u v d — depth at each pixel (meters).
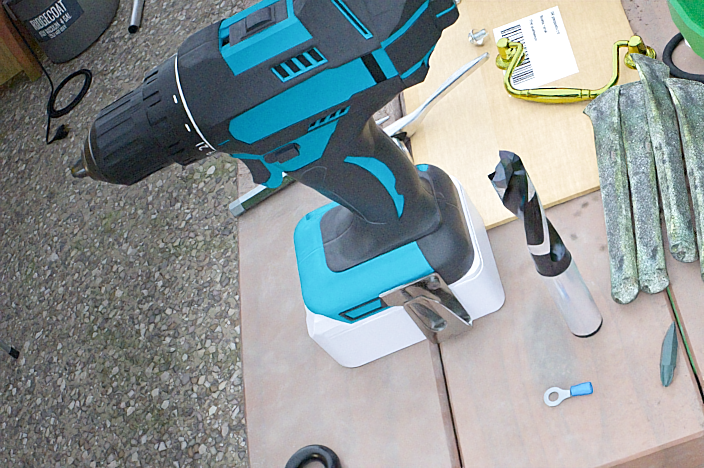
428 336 0.605
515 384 0.602
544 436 0.582
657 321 0.603
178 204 2.001
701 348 0.588
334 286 0.571
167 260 1.933
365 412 0.613
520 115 0.699
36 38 2.330
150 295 1.897
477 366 0.613
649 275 0.603
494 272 0.623
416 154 0.702
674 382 0.582
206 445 1.691
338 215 0.585
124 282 1.934
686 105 0.658
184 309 1.853
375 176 0.525
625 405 0.581
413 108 0.726
